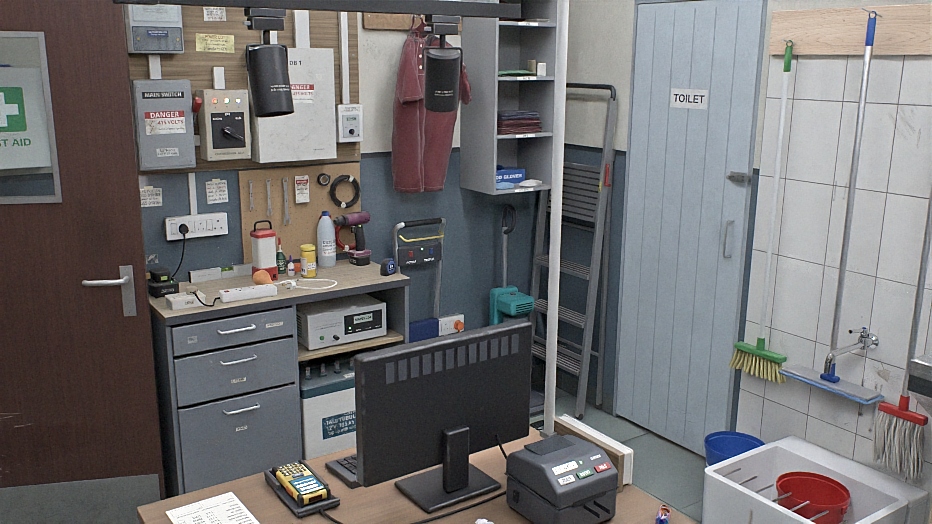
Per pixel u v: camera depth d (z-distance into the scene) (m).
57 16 2.604
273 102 1.570
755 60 3.212
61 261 2.776
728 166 3.380
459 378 1.831
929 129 2.702
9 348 2.806
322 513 1.777
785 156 3.156
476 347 1.841
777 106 3.157
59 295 2.800
